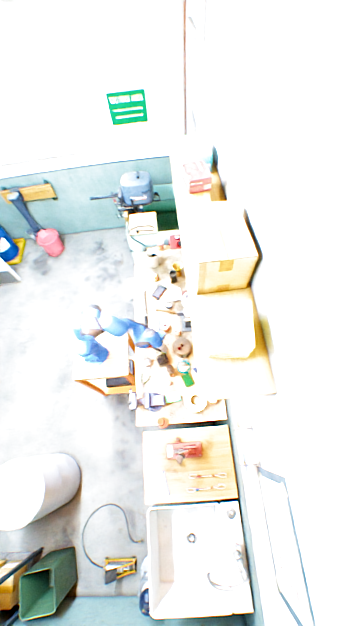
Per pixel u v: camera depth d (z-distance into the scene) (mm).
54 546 2075
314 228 498
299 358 620
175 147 1305
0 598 1680
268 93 621
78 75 2101
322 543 546
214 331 764
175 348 1820
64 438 2498
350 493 440
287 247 630
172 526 1677
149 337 1583
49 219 3569
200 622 1553
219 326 770
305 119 477
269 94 616
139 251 2967
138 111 2405
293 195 567
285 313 682
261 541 1058
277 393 784
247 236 828
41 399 2698
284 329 698
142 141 2686
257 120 716
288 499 735
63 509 2206
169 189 3165
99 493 2253
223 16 902
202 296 962
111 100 2299
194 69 1617
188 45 1675
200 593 1405
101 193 3259
